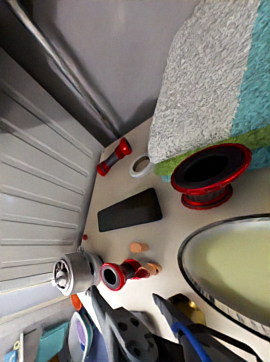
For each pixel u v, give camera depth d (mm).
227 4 76
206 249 74
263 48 62
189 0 137
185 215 146
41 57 217
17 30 189
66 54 205
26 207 251
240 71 68
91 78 232
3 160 209
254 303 57
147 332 53
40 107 223
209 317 118
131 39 174
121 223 226
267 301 54
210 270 71
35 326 1098
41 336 1080
